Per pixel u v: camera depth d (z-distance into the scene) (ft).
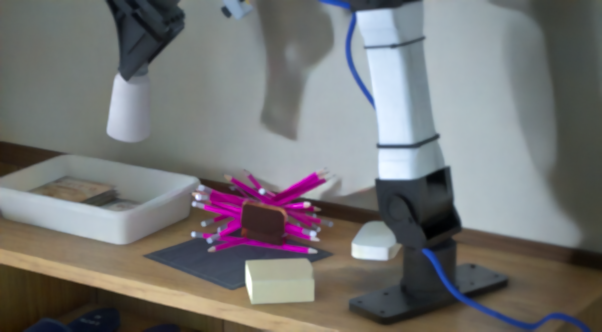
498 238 6.464
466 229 6.556
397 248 6.493
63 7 7.634
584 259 6.246
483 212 6.500
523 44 6.161
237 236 6.781
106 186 7.285
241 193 7.250
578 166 6.168
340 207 6.922
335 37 6.700
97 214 6.699
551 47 6.090
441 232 5.946
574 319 5.544
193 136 7.360
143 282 6.313
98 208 6.699
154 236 6.840
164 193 7.174
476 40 6.284
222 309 6.080
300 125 6.953
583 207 6.207
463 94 6.394
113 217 6.650
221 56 7.116
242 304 6.039
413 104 5.757
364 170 6.810
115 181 7.346
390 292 5.991
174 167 7.492
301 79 6.876
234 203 6.559
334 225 6.871
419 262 5.879
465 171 6.495
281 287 6.004
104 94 7.635
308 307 5.980
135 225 6.739
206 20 7.108
